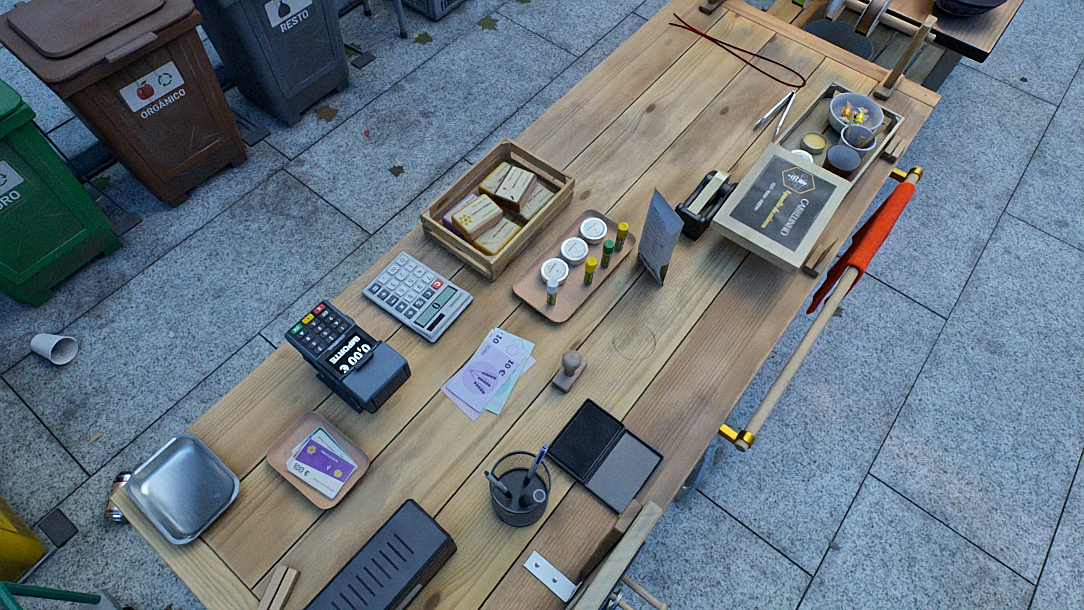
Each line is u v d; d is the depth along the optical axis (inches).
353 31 102.96
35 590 47.51
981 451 70.08
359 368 34.24
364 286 42.30
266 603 31.92
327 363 35.45
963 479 68.44
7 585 44.96
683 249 44.59
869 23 49.69
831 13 51.13
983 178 90.65
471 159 89.73
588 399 38.12
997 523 66.17
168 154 77.45
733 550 64.09
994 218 86.97
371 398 33.84
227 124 81.59
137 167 75.49
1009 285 81.41
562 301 42.12
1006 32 107.69
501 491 33.14
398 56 100.21
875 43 89.50
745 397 72.56
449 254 43.80
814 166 44.14
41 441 67.70
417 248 43.98
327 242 81.83
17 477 65.74
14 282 70.84
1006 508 66.99
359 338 36.29
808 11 92.76
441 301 41.07
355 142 90.69
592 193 46.93
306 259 80.41
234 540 34.04
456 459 36.59
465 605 32.76
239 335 74.73
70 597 51.30
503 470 35.21
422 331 39.89
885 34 90.57
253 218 83.42
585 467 36.01
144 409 69.82
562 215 45.81
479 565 33.75
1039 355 76.38
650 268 43.36
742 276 43.57
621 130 50.29
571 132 50.01
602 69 53.84
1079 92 100.49
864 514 66.27
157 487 35.29
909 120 51.77
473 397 38.44
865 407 72.36
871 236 49.77
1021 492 67.89
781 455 69.23
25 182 65.44
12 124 60.62
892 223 50.63
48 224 70.24
